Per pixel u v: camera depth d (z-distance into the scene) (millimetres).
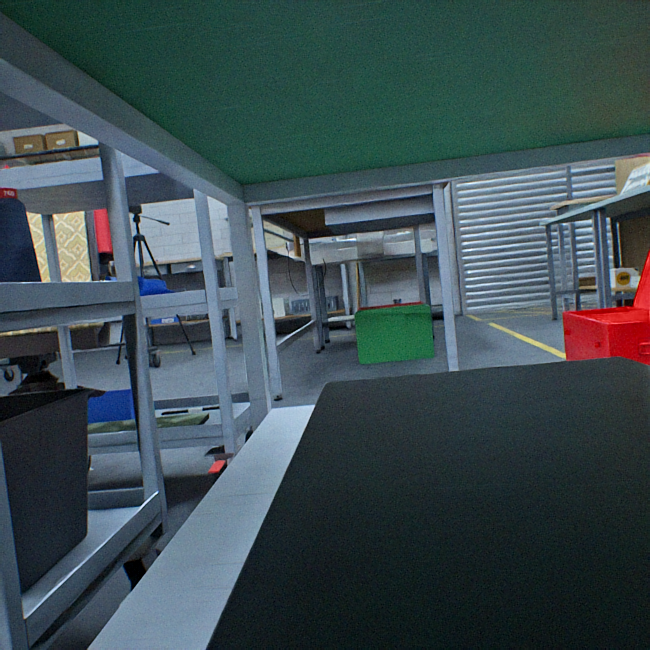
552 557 194
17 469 704
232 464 939
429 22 549
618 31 627
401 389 502
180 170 877
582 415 361
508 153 1218
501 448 313
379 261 6554
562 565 189
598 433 322
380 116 846
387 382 542
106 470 1846
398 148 1071
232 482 850
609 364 517
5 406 898
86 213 2592
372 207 2623
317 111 789
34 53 491
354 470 302
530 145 1181
